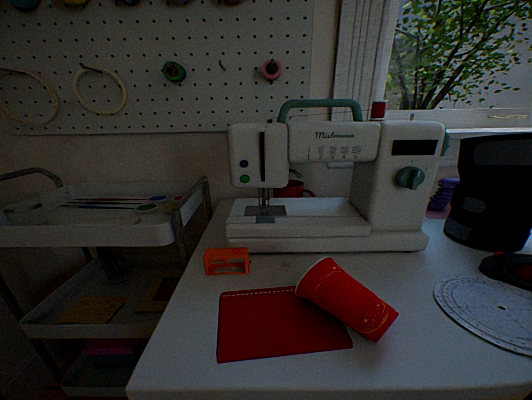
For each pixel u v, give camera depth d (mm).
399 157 416
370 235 455
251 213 503
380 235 455
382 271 421
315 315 327
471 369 257
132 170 788
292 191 627
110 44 623
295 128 408
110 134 740
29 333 595
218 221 632
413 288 378
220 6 589
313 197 597
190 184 761
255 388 244
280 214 496
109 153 764
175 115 695
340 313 294
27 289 824
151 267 882
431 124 405
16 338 782
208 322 322
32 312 628
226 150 759
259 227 444
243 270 427
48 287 903
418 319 321
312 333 300
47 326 584
